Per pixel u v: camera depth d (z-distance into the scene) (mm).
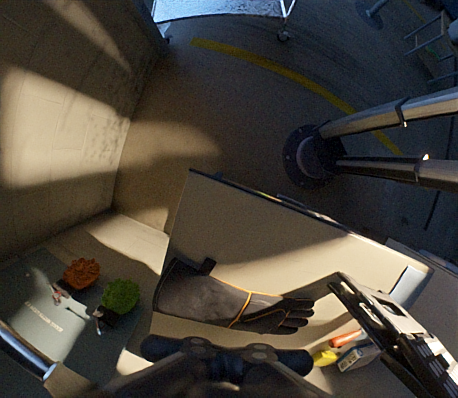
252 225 289
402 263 337
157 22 642
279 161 1109
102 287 523
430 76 867
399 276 349
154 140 1055
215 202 278
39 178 435
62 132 490
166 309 298
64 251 553
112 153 956
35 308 251
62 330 261
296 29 868
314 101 1014
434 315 392
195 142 1069
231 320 309
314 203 1180
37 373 67
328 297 339
